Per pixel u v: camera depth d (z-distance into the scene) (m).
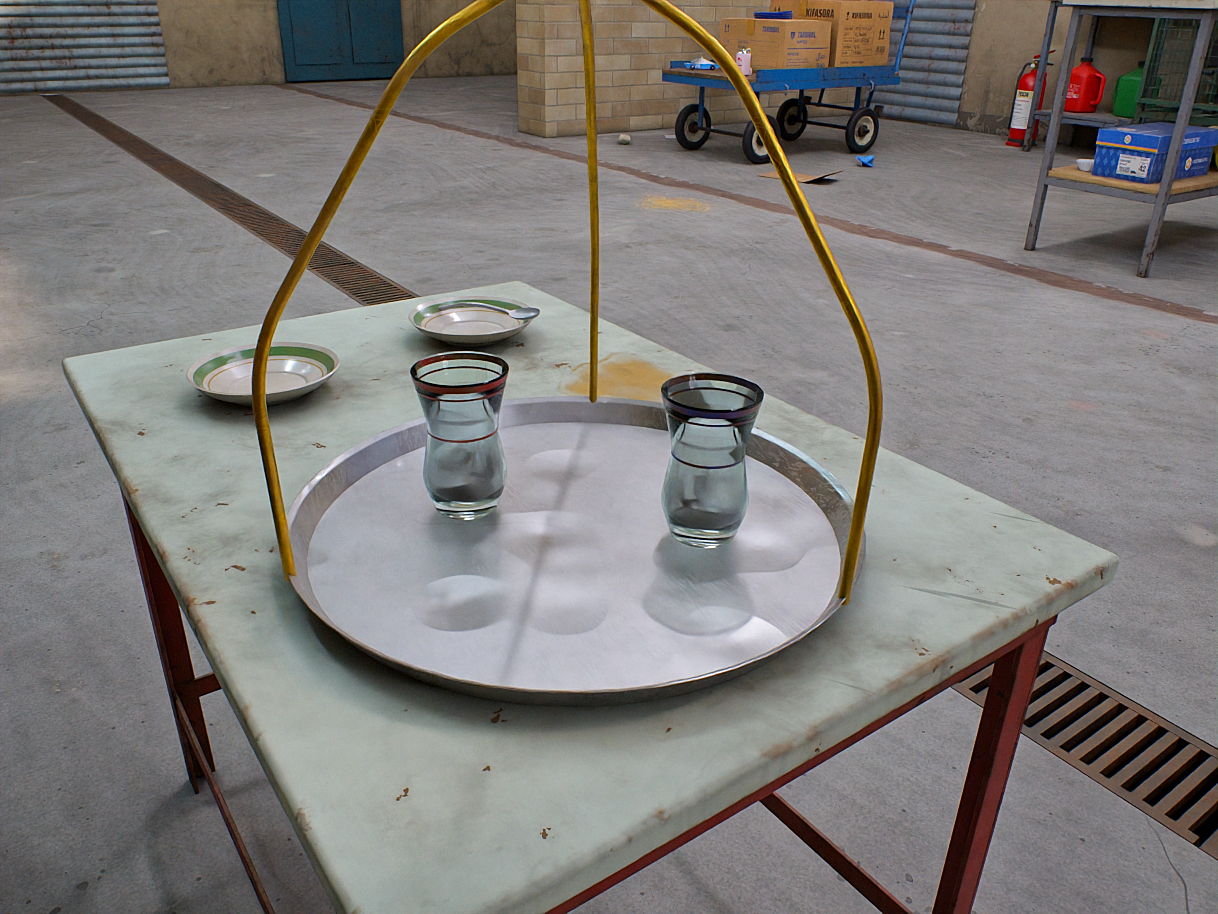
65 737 1.023
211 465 0.606
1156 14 2.613
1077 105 4.980
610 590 0.481
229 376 0.722
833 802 0.959
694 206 3.644
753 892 0.861
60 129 5.393
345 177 0.401
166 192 3.752
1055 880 0.876
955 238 3.236
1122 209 3.757
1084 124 4.863
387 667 0.428
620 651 0.437
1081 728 1.063
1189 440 1.769
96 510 1.468
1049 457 1.694
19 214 3.365
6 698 1.077
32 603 1.244
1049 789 0.978
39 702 1.072
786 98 6.206
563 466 0.606
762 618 0.461
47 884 0.853
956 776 0.994
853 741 0.457
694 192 3.902
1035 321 2.413
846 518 0.532
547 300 0.940
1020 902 0.854
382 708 0.404
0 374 1.975
